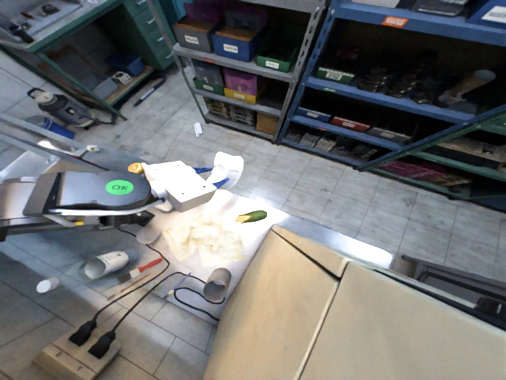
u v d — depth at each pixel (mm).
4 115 811
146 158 1669
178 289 518
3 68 1306
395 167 1310
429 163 1221
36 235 578
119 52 1822
